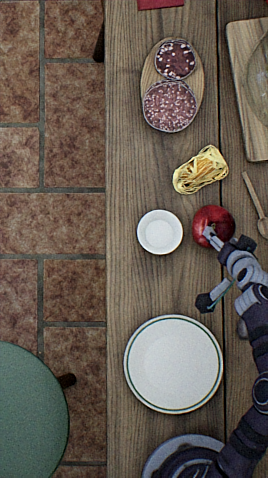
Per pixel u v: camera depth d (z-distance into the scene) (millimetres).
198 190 2196
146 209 2194
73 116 3009
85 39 3041
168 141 2214
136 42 2248
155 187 2200
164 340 2148
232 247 1985
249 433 1790
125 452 2123
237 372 2137
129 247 2184
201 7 2254
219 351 2130
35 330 2924
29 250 2958
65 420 2438
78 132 3002
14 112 3018
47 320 2926
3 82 3033
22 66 3037
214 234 2052
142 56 2243
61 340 2917
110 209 2198
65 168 2988
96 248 2951
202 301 1977
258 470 2107
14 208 2977
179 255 2177
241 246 1979
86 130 3002
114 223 2193
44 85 3028
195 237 2152
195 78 2215
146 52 2244
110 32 2254
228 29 2222
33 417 2440
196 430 2124
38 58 3039
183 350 2144
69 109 3013
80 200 2973
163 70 2211
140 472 2116
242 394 2130
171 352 2144
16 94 3026
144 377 2137
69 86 3023
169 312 2161
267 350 1804
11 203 2979
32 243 2960
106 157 2215
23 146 3003
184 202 2193
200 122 2217
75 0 3061
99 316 2922
